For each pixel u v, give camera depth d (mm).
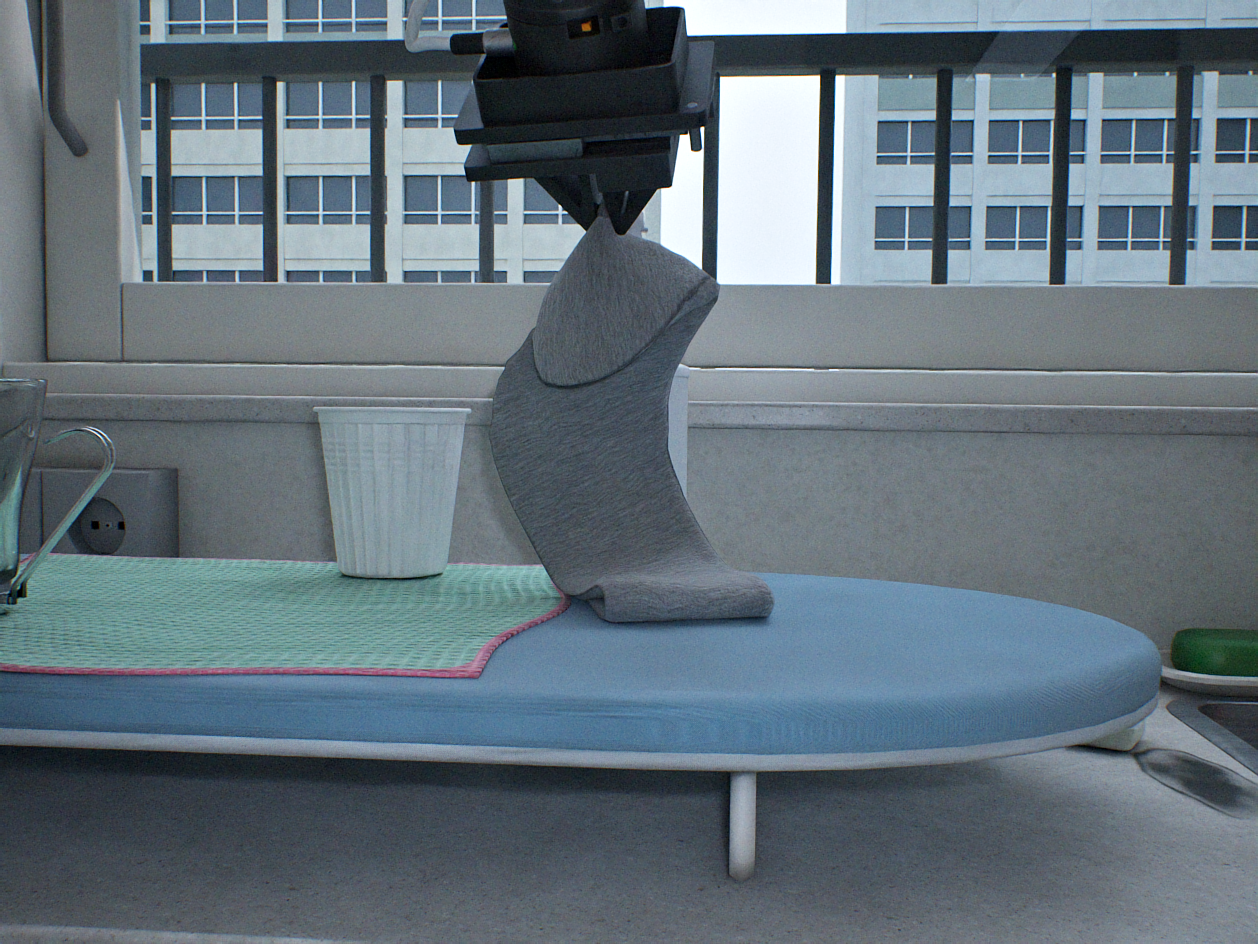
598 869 443
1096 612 803
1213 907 416
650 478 593
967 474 805
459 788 534
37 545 821
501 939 384
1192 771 570
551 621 520
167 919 396
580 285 553
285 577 631
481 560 838
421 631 490
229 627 494
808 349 893
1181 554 796
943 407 793
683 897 419
